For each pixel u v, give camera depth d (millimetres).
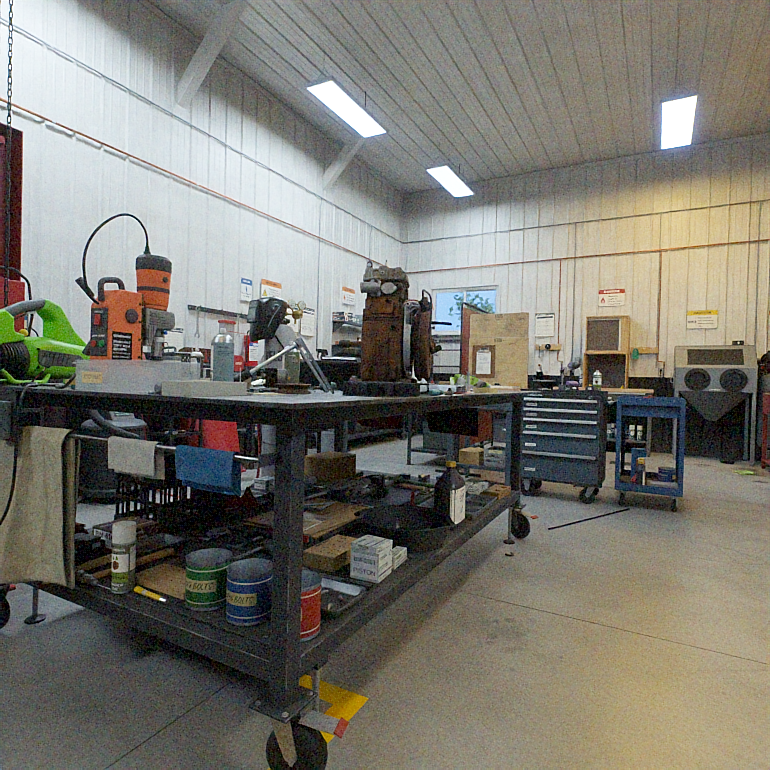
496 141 7049
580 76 5490
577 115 6311
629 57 5168
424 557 1871
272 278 6125
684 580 2475
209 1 4543
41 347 1744
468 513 2499
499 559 2700
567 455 3998
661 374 7112
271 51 5220
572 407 4007
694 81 5546
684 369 6469
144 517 2266
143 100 4544
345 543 1854
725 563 2729
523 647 1810
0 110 3573
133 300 1535
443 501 2213
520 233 8125
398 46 5090
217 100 5296
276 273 6186
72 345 1897
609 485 4759
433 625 1955
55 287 3932
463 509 2296
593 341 7295
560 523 3425
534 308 8012
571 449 4010
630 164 7362
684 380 6463
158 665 1640
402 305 1908
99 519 3240
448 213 8713
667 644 1857
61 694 1481
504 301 8248
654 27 4726
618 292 7418
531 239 8041
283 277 6299
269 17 4726
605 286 7522
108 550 1858
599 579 2459
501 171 8044
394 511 2241
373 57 5275
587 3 4450
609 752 1304
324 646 1276
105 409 1467
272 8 4609
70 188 4009
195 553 1492
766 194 6597
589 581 2431
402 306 1901
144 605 1434
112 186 4315
